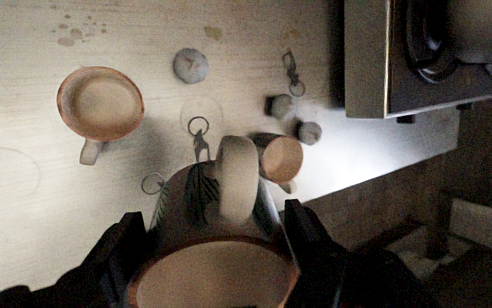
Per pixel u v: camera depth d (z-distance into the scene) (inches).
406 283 3.06
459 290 55.14
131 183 14.05
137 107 13.18
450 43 15.23
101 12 12.17
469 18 13.58
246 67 16.26
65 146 12.34
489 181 83.40
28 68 11.23
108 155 13.29
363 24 16.92
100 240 4.28
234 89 16.10
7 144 11.30
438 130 28.90
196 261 6.77
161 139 14.45
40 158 11.95
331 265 3.36
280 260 5.59
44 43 11.36
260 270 6.23
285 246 4.60
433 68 18.16
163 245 4.01
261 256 6.48
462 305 51.49
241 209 3.79
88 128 11.88
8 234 11.83
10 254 11.98
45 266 12.73
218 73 15.43
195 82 13.87
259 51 16.52
